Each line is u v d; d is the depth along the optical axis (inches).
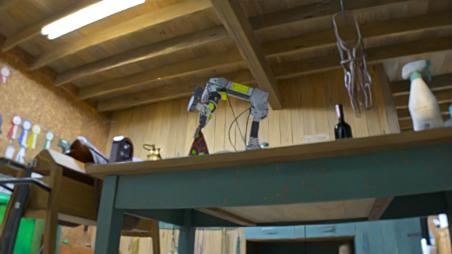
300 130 132.73
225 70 141.28
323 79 138.45
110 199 41.66
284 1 101.40
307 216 49.34
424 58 125.16
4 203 76.42
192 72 130.81
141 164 39.83
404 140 28.93
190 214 61.86
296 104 138.46
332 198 31.46
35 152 126.70
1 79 112.14
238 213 46.82
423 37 112.71
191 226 61.36
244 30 94.38
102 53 129.74
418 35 111.95
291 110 138.21
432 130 28.19
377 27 106.04
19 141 119.50
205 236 129.03
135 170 40.58
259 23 106.29
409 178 29.23
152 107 170.51
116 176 42.90
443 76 134.73
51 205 42.58
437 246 197.92
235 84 59.82
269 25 104.22
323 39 112.54
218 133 147.53
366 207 41.41
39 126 130.43
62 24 97.47
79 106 155.95
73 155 59.38
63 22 96.76
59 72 143.23
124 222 55.62
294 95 140.68
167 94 151.82
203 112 55.71
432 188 27.96
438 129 27.99
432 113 30.92
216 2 82.29
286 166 34.78
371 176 30.82
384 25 105.28
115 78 148.15
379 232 88.16
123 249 140.92
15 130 117.18
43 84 134.81
